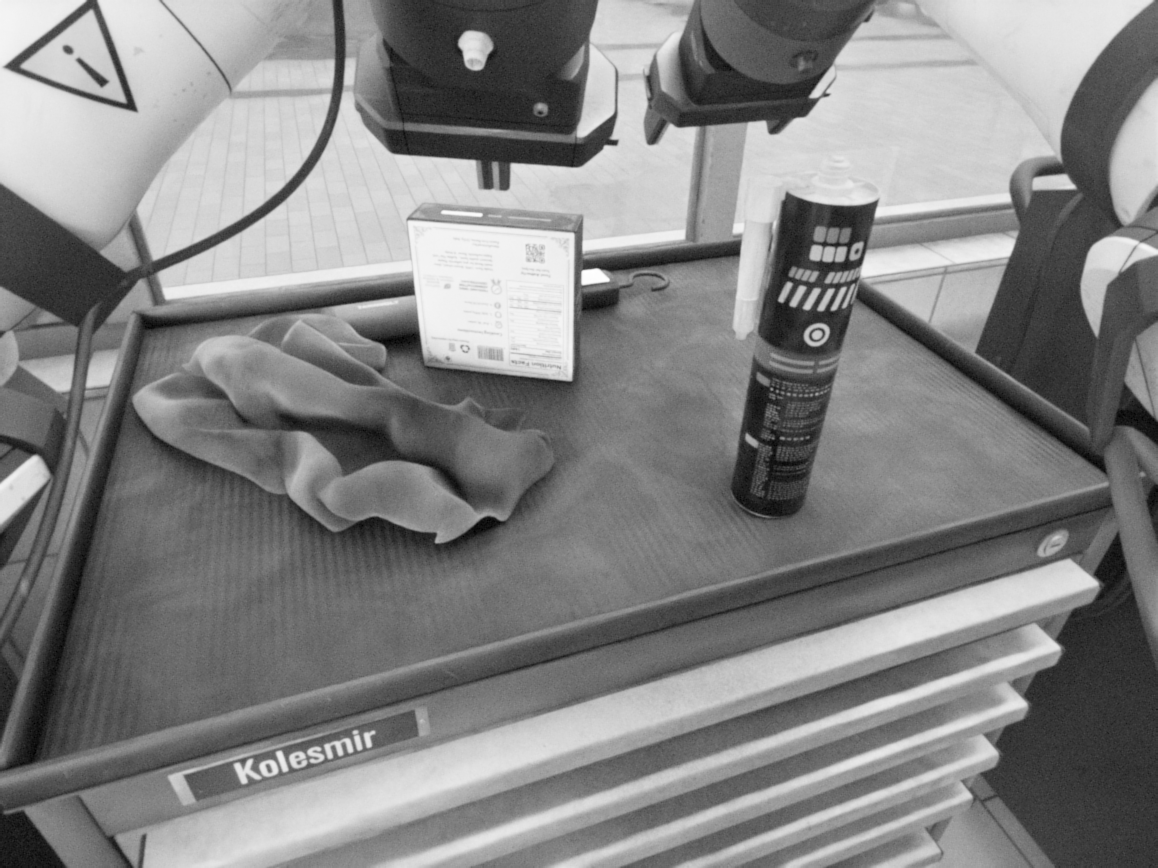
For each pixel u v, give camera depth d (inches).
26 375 8.56
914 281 53.33
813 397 17.39
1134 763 36.99
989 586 20.58
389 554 18.20
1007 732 44.58
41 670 14.64
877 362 26.24
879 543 17.87
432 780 15.77
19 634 44.82
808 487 20.61
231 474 20.53
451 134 13.39
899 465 21.50
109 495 19.72
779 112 19.67
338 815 15.14
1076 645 38.99
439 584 17.46
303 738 14.79
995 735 27.15
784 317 16.46
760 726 20.01
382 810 15.30
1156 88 8.29
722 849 22.72
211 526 18.86
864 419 23.35
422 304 23.85
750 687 17.79
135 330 25.70
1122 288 6.92
